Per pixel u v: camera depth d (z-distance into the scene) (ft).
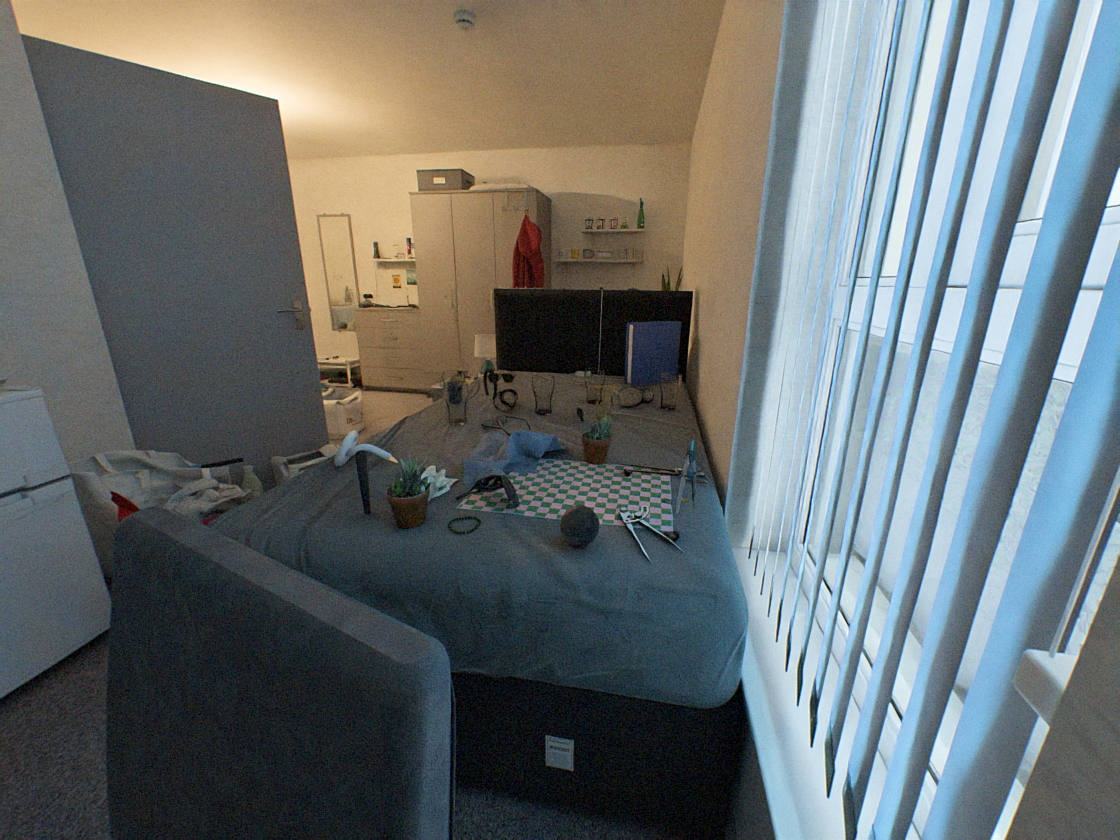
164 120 6.156
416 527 3.165
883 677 1.732
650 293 8.141
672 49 8.010
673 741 2.889
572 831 3.215
